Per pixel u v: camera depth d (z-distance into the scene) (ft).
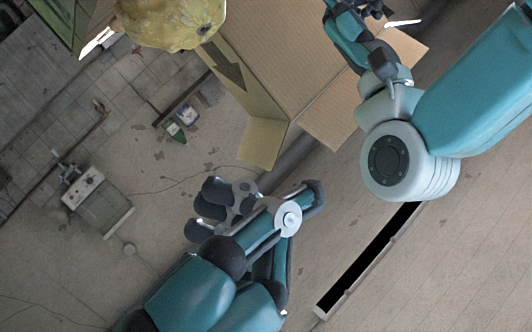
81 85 8.497
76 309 9.084
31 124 8.211
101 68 8.603
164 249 9.702
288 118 2.480
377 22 2.617
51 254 8.734
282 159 10.069
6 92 6.307
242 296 0.411
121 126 8.975
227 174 10.030
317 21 2.458
